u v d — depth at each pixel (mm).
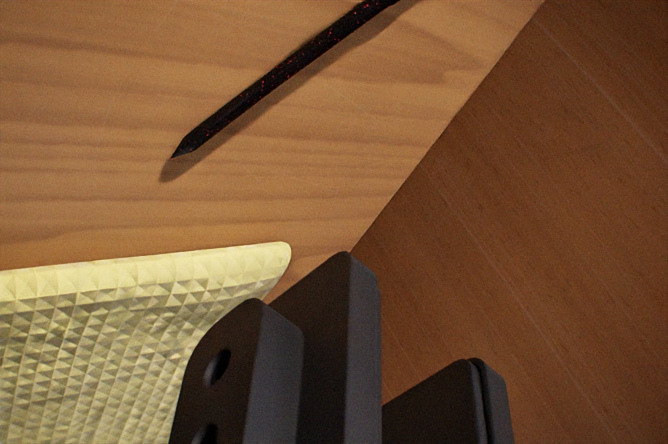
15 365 268
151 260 266
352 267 104
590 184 322
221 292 290
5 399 282
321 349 97
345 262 106
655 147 300
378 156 296
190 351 320
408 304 396
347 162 289
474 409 110
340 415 85
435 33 256
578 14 325
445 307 379
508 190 353
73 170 226
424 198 389
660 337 299
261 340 95
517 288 349
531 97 343
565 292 331
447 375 119
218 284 285
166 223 266
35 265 249
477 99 365
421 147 305
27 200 225
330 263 109
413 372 393
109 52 199
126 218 254
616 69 312
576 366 327
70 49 192
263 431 86
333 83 252
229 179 264
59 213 236
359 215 322
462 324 371
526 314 345
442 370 121
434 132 301
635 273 307
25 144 209
